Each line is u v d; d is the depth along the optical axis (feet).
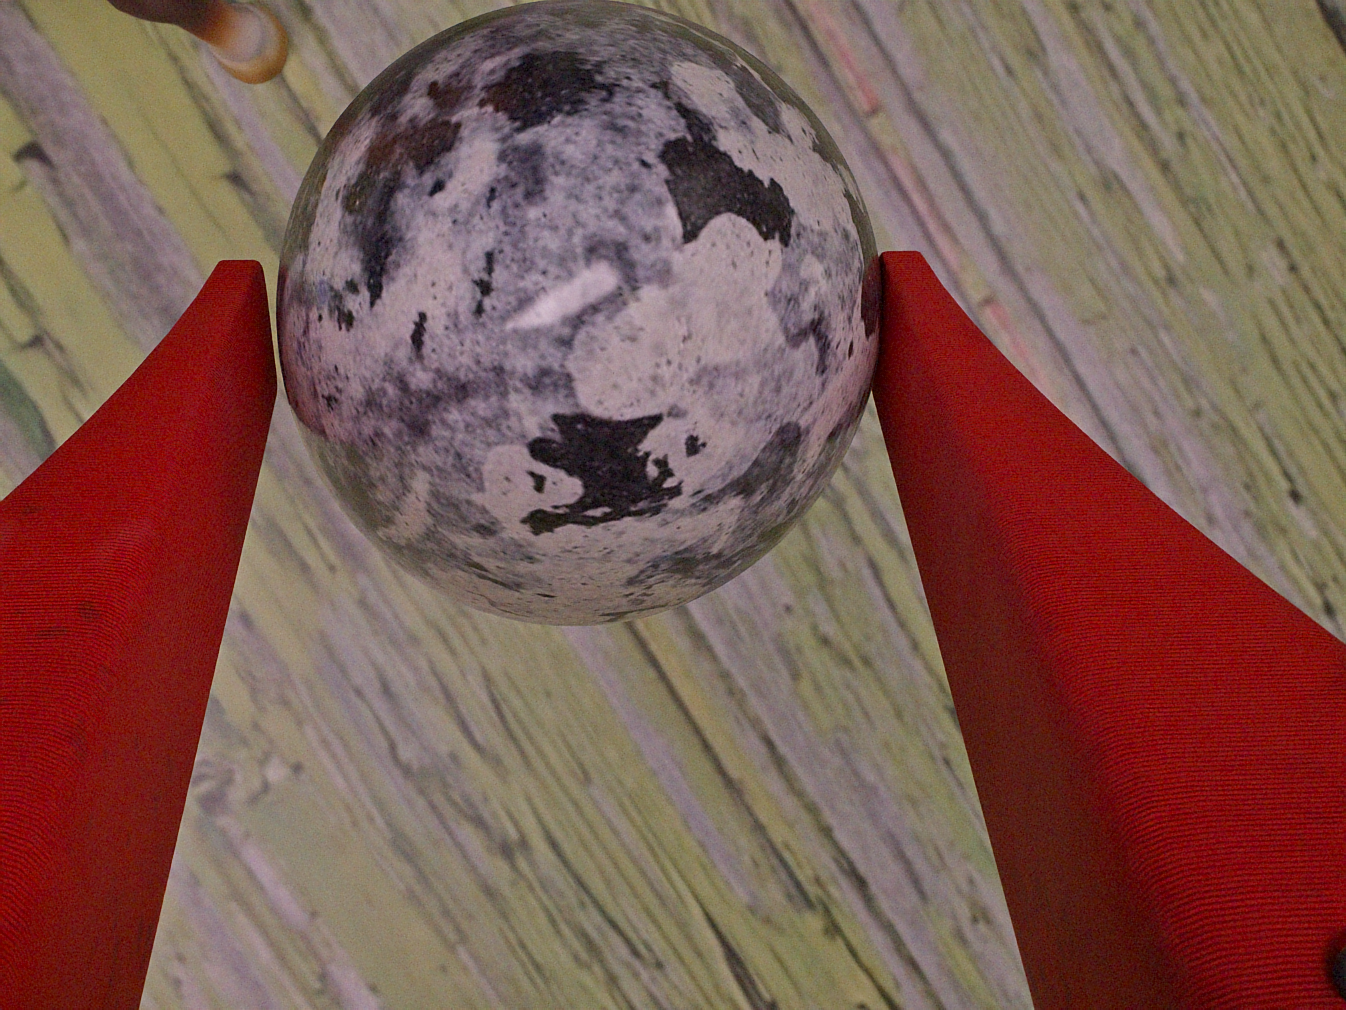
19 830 0.293
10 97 0.906
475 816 0.952
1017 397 0.431
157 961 0.951
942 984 0.973
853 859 0.965
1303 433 0.955
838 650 0.954
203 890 0.948
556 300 0.409
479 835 0.953
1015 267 0.939
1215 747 0.312
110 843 0.329
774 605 0.950
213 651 0.425
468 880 0.955
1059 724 0.331
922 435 0.452
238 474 0.461
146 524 0.377
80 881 0.309
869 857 0.965
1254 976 0.266
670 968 0.965
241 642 0.937
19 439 0.922
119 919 0.334
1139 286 0.944
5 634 0.339
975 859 0.968
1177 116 0.936
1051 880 0.336
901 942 0.970
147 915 0.356
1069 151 0.935
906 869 0.966
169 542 0.383
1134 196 0.939
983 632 0.388
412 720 0.946
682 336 0.419
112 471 0.395
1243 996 0.263
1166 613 0.349
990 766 0.384
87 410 0.922
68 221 0.913
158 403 0.425
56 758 0.310
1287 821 0.294
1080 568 0.363
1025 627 0.355
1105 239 0.940
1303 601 0.964
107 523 0.375
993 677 0.380
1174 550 0.369
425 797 0.950
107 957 0.326
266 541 0.933
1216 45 0.934
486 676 0.945
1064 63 0.931
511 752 0.950
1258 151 0.940
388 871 0.952
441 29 0.914
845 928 0.968
